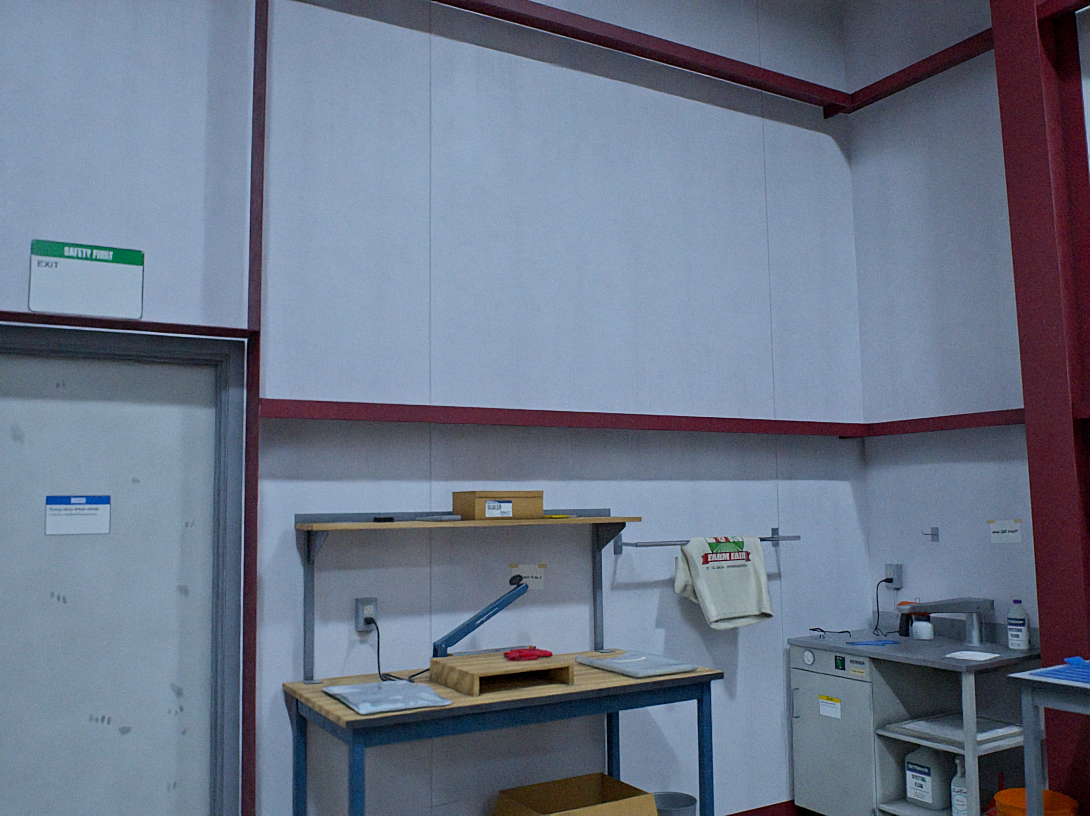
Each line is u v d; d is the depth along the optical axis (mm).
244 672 3270
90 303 3178
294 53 3622
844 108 4932
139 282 3263
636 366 4295
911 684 4252
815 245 4947
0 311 2867
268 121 3547
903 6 4866
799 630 4643
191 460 3351
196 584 3321
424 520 3564
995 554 4309
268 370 3463
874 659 4147
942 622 4488
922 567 4649
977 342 4433
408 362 3742
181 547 3307
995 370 4346
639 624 4174
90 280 3185
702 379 4480
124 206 3263
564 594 3998
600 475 4144
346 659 3508
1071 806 3572
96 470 3193
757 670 4487
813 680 4400
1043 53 4059
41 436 3118
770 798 4456
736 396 4577
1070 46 4055
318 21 3683
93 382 3214
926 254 4698
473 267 3926
